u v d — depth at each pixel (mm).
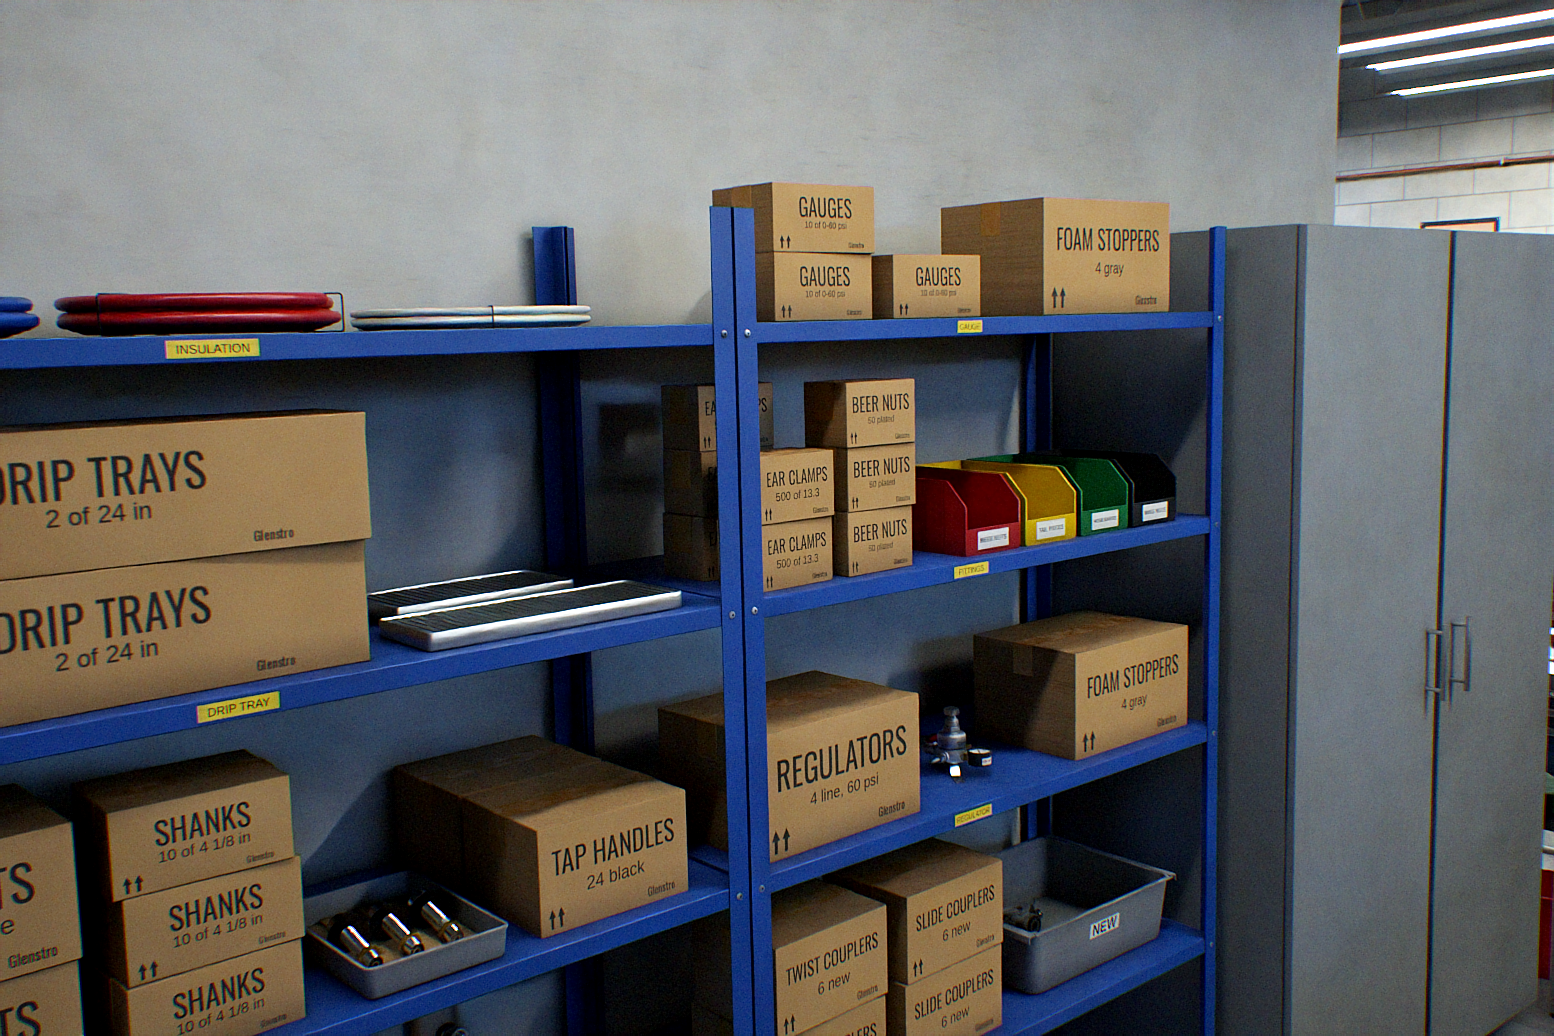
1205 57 3604
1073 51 3283
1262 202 3817
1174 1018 3256
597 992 2575
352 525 1791
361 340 1747
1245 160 3752
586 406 2527
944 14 3011
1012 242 2659
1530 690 3671
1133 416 3175
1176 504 3116
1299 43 3866
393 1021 1848
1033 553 2585
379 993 1855
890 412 2375
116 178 2010
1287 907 3020
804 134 2795
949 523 2538
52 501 1578
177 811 1691
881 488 2381
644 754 2669
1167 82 3514
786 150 2770
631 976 2691
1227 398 3001
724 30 2653
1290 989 3035
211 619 1700
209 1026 1734
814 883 2567
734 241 2096
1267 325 2918
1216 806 3026
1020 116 3187
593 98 2487
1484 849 3573
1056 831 3452
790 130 2772
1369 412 3050
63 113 1962
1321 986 3112
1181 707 2988
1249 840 3068
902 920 2507
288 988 1798
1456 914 3502
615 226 2536
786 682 2582
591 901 2076
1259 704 3017
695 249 2651
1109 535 2728
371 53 2229
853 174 2885
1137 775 3263
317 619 1787
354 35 2210
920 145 2998
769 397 2393
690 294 2652
